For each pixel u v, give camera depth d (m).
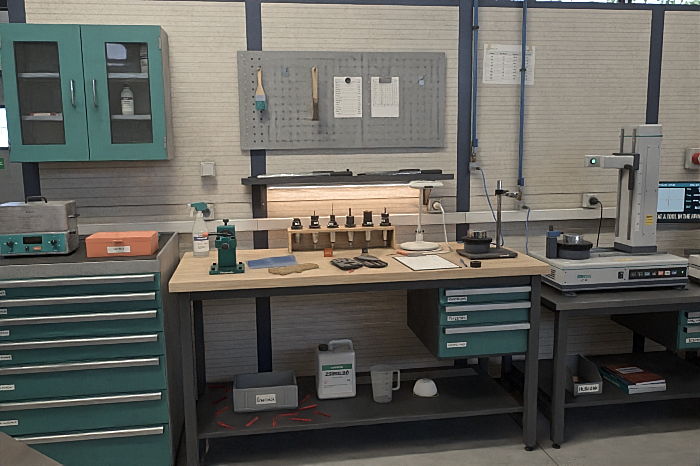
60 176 3.142
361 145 3.338
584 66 3.488
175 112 3.183
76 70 2.832
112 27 2.830
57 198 3.155
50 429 2.545
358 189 3.389
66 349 2.509
